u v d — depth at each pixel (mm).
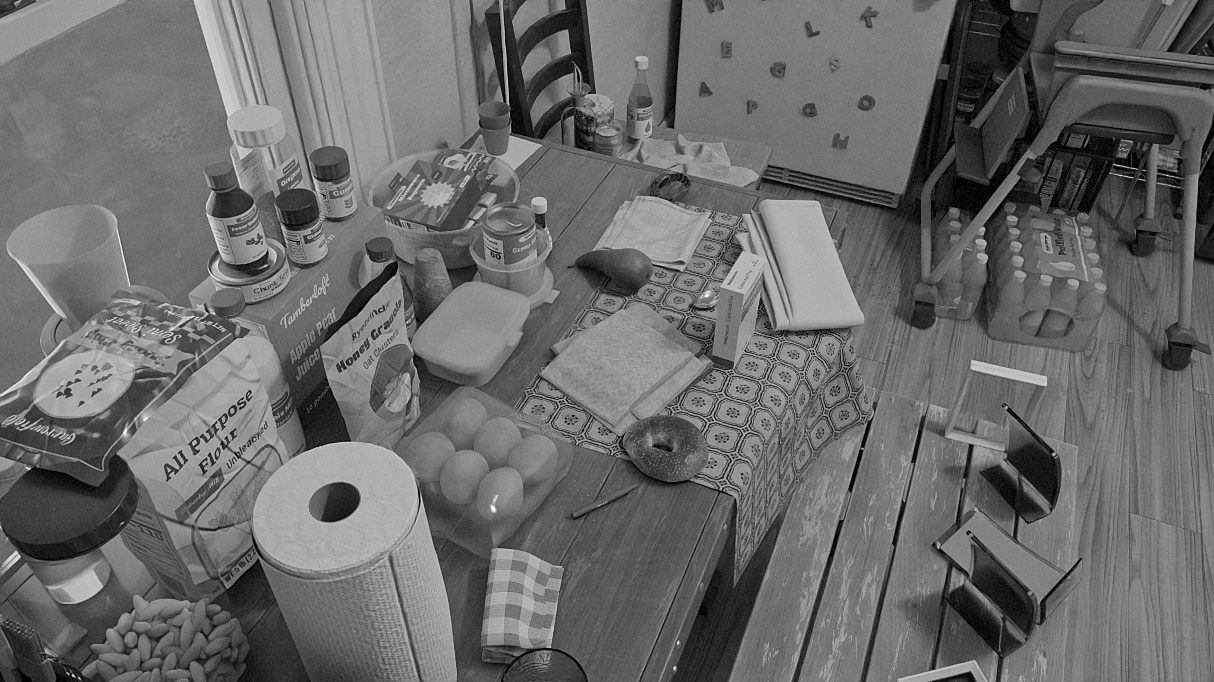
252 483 982
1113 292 2667
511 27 1715
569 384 1239
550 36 2073
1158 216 2952
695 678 1785
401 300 1127
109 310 856
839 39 2604
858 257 2777
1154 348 2493
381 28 1481
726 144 2079
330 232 1180
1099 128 2151
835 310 1325
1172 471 2178
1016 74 2390
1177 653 1834
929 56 2534
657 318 1317
